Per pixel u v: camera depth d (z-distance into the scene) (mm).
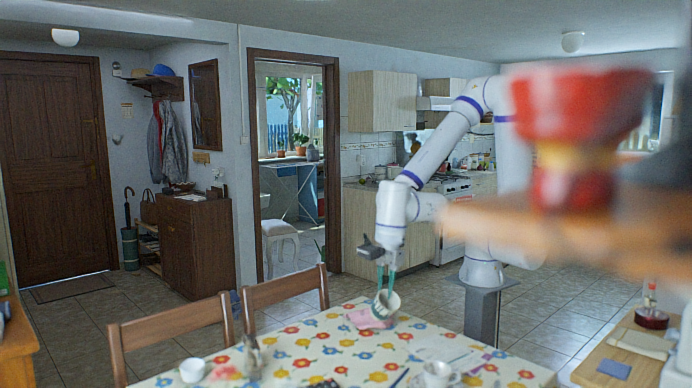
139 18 2720
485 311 1912
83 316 3285
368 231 3918
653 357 1271
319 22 3167
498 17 3036
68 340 2921
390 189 1348
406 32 3570
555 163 262
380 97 3832
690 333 1037
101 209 4161
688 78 138
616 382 1162
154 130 4083
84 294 3705
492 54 4853
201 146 3632
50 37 3520
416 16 3002
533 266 1693
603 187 252
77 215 4028
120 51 4106
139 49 4219
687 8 252
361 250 1345
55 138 3836
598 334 2938
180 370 1170
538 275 4062
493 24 3268
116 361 1206
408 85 4069
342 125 3996
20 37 3482
